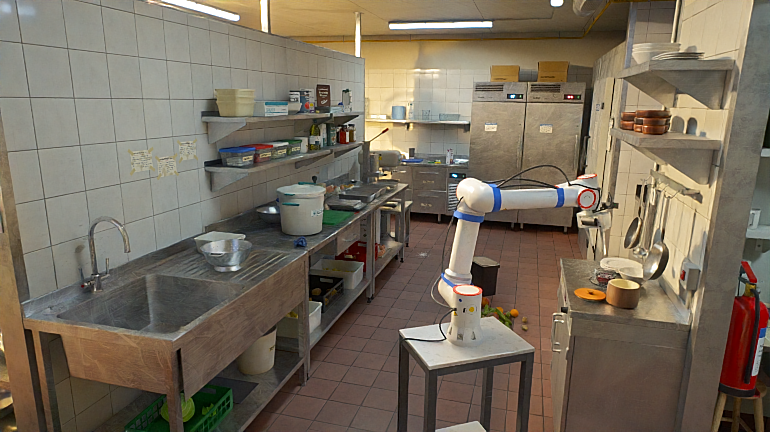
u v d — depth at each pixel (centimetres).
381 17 602.3
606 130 507.5
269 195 391.3
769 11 165.4
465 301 196.4
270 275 255.3
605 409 216.3
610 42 683.9
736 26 178.4
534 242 645.9
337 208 407.4
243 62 342.7
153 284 256.4
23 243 201.4
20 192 198.6
